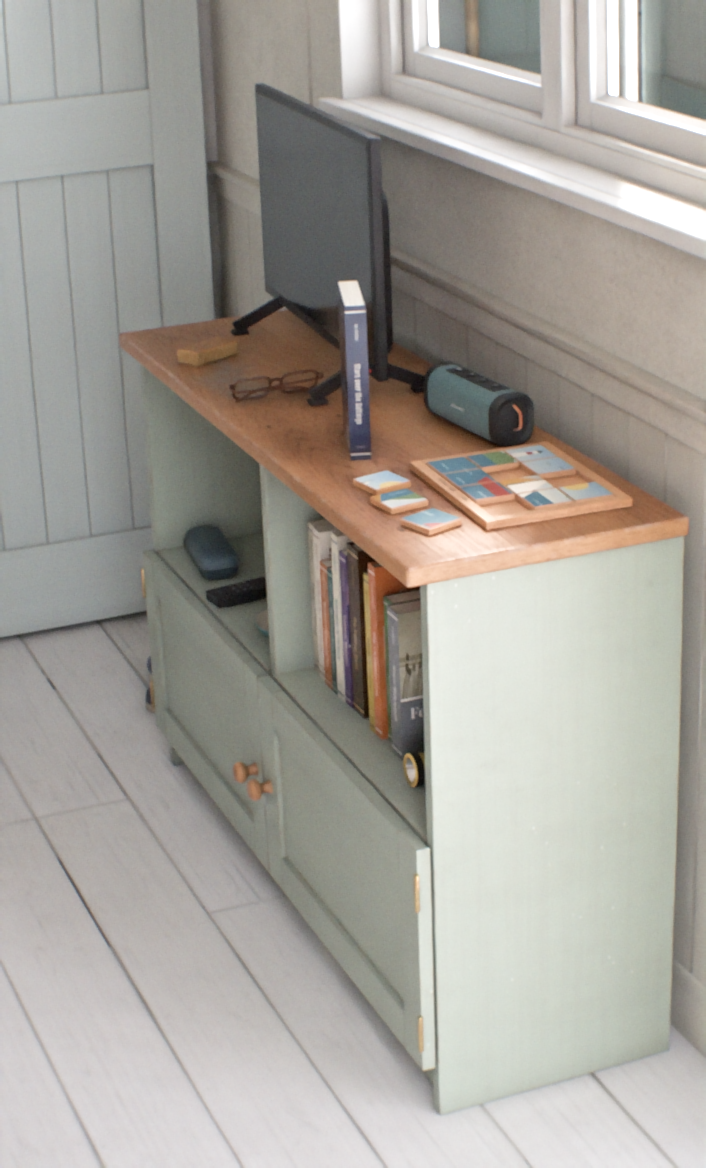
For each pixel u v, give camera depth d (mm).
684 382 2485
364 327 2601
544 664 2437
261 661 2975
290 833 2941
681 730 2623
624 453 2641
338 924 2802
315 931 2885
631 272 2557
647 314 2539
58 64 3731
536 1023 2611
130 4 3744
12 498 3970
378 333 2805
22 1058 2747
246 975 2926
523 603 2399
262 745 2964
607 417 2666
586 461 2628
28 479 3970
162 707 3457
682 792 2648
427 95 3190
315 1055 2738
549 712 2462
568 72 2777
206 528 3365
